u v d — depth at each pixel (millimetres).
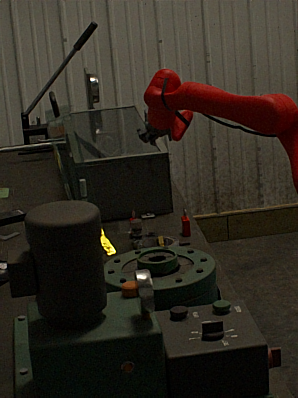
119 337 1841
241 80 5041
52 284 1844
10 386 2090
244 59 5011
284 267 4850
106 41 4894
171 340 1930
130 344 1845
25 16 4806
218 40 4966
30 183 3496
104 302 1898
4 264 2688
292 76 5070
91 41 4884
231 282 4731
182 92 2436
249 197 5229
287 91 5089
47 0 4797
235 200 5223
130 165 3010
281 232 5285
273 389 1987
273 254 5023
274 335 4160
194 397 1896
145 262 2158
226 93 2368
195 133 5087
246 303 4490
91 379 1856
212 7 4913
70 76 4903
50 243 1813
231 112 2349
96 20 4857
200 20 4925
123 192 3031
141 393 1878
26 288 1862
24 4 4788
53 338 1852
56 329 1889
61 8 4799
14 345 2221
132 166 3011
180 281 2104
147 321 1890
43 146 3757
